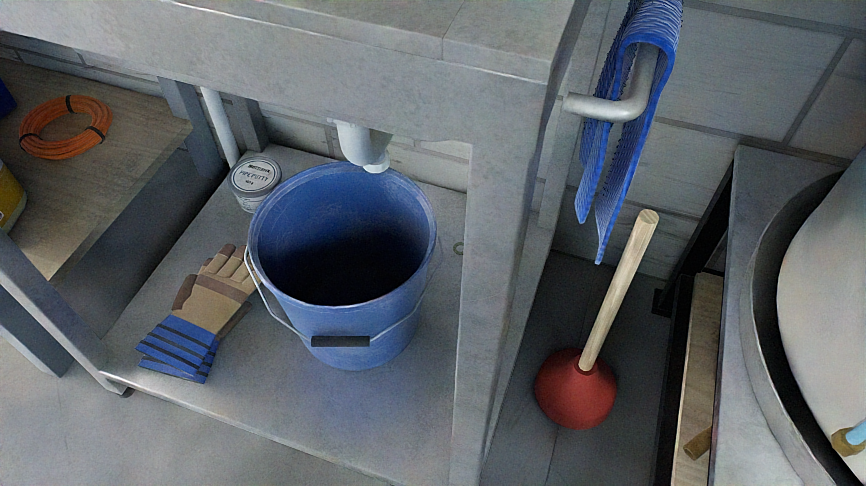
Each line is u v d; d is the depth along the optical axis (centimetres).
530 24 28.2
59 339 94.5
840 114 87.4
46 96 135.1
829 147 91.9
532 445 106.6
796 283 67.0
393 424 96.1
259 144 131.1
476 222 38.5
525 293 110.9
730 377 69.4
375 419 96.6
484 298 44.8
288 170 129.6
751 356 67.8
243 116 125.5
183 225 136.6
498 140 31.0
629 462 104.8
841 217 60.2
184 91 125.8
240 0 29.8
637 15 44.1
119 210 117.4
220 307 105.4
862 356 55.3
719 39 85.3
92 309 123.4
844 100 85.7
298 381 100.5
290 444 95.1
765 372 64.5
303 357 103.2
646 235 74.2
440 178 126.9
